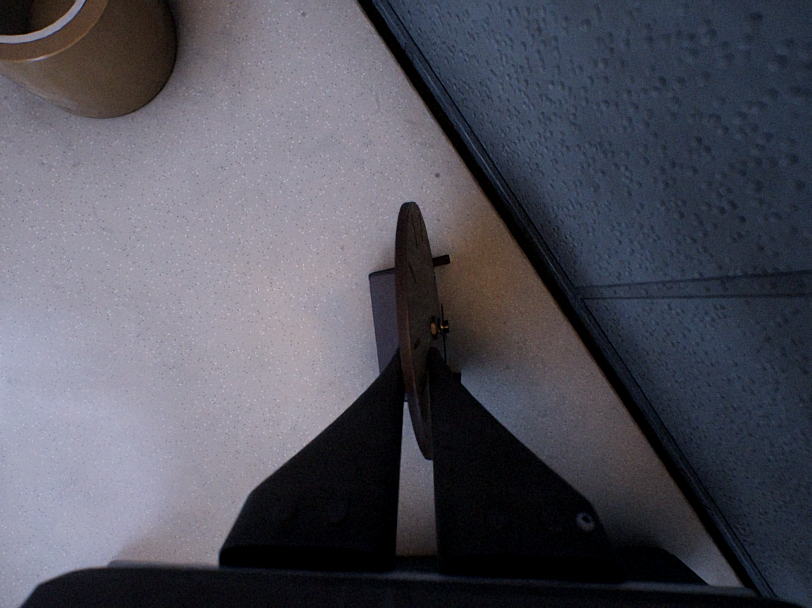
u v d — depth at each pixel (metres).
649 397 0.223
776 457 0.157
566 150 0.152
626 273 0.168
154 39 0.180
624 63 0.108
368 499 0.065
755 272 0.113
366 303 0.215
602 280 0.188
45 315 0.201
